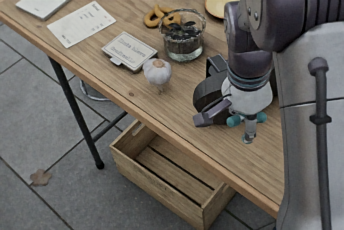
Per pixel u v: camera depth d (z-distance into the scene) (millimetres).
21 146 1747
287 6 268
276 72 326
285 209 341
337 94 287
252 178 736
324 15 273
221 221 1470
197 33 910
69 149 1715
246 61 547
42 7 1071
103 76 918
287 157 331
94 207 1548
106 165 1651
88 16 1046
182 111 839
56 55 974
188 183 1552
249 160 758
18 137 1777
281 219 344
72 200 1574
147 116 840
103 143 1716
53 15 1062
